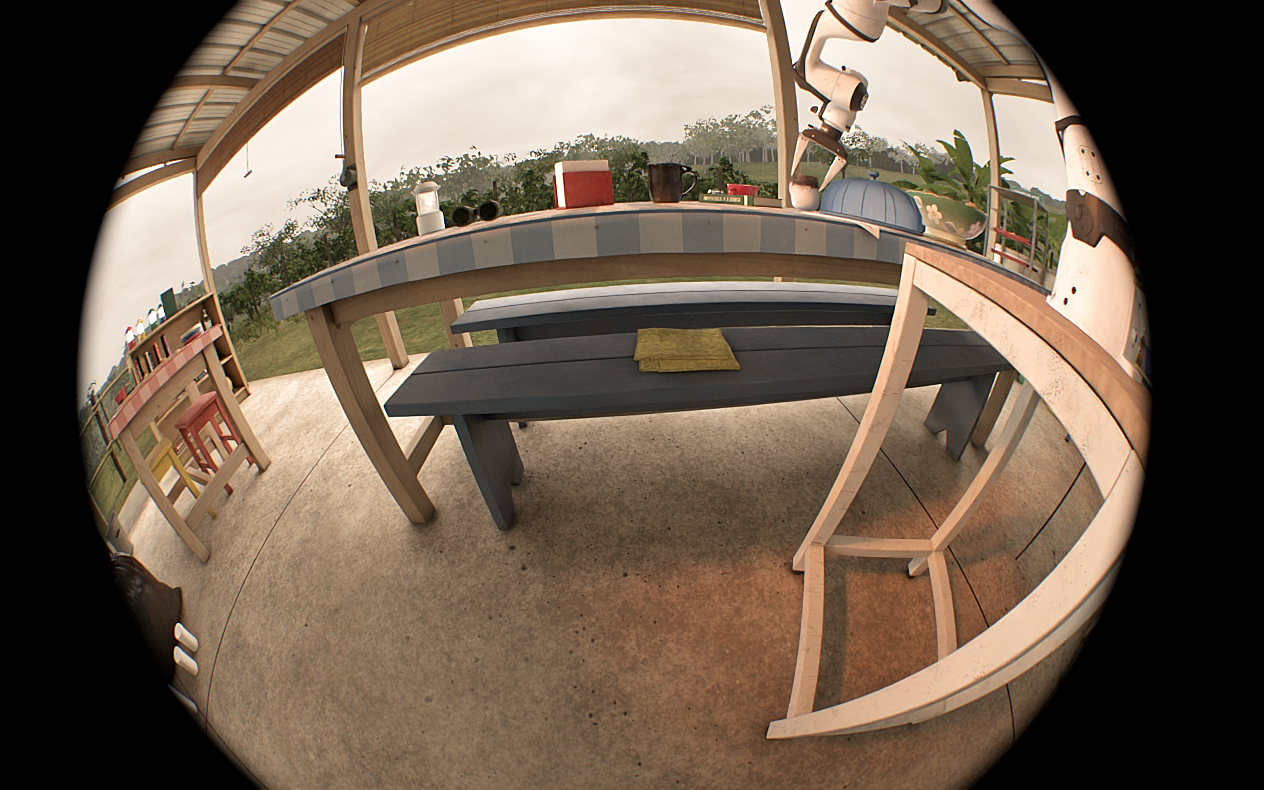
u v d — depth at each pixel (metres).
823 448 1.016
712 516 0.851
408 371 1.768
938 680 0.091
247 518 0.733
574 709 0.442
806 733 0.226
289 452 1.125
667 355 0.678
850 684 0.377
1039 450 0.647
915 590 0.503
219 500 0.760
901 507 0.735
